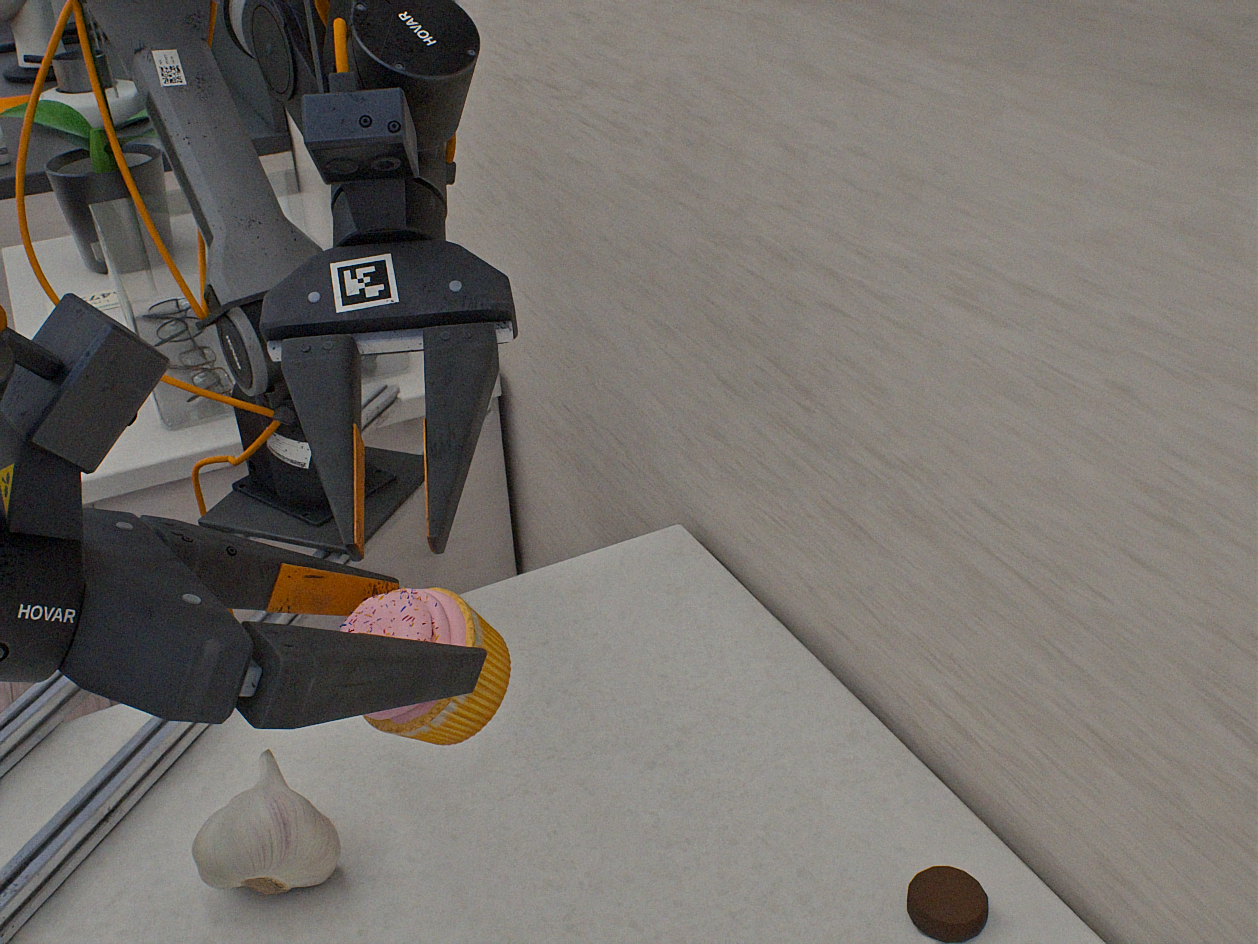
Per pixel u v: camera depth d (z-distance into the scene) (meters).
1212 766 0.486
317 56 0.563
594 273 0.920
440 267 0.553
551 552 1.211
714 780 0.660
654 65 0.747
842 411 0.661
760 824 0.632
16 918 0.590
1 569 0.351
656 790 0.655
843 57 0.577
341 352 0.535
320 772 0.677
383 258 0.555
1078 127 0.460
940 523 0.608
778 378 0.714
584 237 0.919
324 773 0.676
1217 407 0.437
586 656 0.753
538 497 1.201
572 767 0.672
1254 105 0.392
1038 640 0.563
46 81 2.168
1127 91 0.435
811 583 0.745
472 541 1.268
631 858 0.616
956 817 0.630
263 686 0.378
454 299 0.545
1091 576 0.520
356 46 0.527
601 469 1.020
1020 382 0.527
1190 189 0.423
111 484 1.045
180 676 0.362
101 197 1.377
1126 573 0.501
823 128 0.607
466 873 0.612
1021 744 0.597
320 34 0.596
